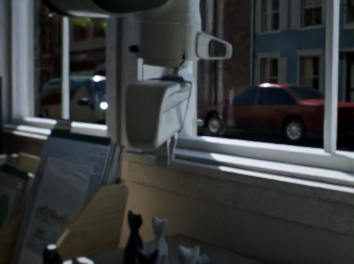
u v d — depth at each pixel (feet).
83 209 3.808
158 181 4.493
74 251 3.748
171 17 1.859
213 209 4.020
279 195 3.440
